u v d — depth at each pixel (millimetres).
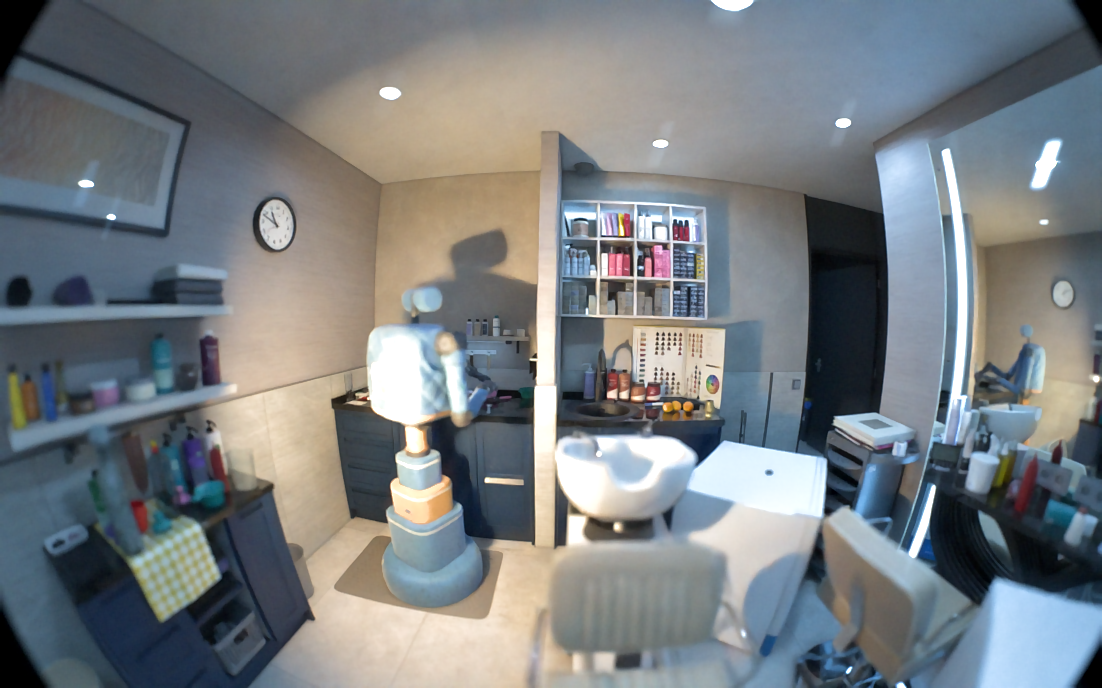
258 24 649
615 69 1240
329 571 1521
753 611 1072
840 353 3050
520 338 2424
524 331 2470
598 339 2508
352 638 1101
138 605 356
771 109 1348
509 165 2331
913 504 1104
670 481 1073
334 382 2062
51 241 304
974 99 596
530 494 2010
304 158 1574
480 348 2563
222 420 1137
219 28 571
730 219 2398
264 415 1419
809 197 2372
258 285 1380
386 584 1519
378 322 2588
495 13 902
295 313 1684
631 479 1426
